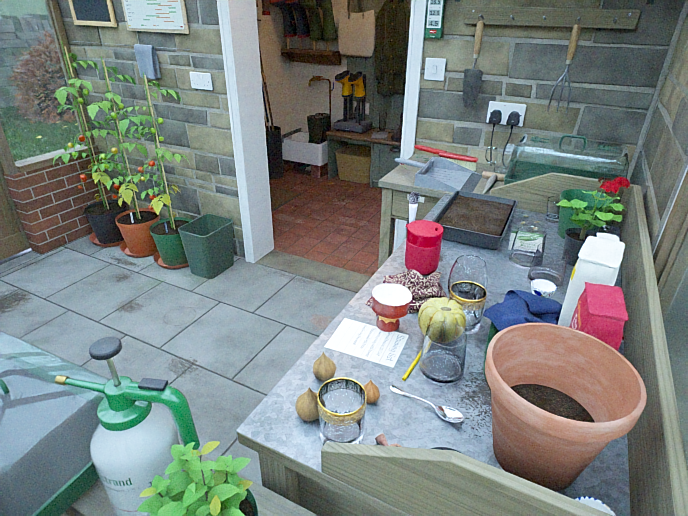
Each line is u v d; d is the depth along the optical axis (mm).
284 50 4200
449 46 1861
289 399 799
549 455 591
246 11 2343
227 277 2790
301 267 2901
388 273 1174
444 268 1200
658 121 1474
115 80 2826
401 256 1254
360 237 3288
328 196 3977
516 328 692
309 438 728
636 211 1207
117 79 2813
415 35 1885
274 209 3704
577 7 1611
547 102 1792
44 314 2441
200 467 520
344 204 3820
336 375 851
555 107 1784
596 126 1741
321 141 4394
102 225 3036
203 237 2592
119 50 2711
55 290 2642
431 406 789
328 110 4457
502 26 1742
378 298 979
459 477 541
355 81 3803
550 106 1791
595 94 1698
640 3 1528
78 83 2631
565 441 563
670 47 1534
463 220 1379
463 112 1951
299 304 2553
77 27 2775
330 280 2770
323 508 805
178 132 2774
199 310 2490
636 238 1107
